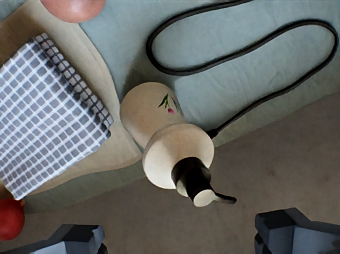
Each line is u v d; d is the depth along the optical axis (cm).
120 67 33.9
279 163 57.1
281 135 64.0
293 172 53.3
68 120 29.2
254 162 60.7
